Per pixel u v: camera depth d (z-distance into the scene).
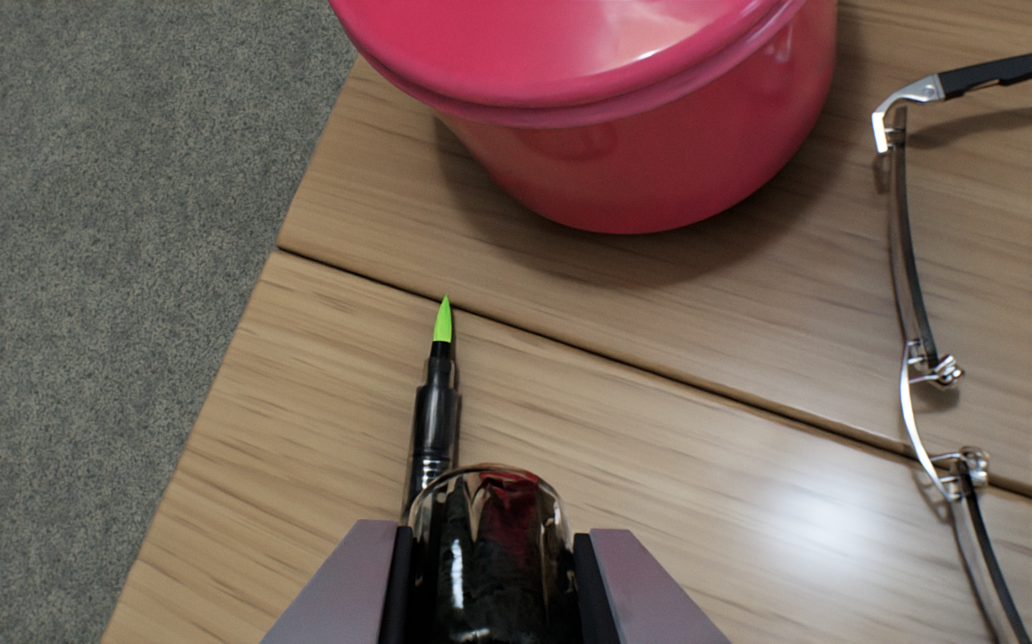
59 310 1.277
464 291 0.275
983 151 0.240
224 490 0.282
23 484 1.221
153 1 1.372
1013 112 0.240
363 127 0.300
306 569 0.267
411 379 0.273
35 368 1.264
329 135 0.304
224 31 1.315
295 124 1.236
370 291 0.284
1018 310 0.227
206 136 1.276
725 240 0.255
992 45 0.246
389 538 0.134
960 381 0.228
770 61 0.198
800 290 0.245
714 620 0.231
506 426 0.260
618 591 0.119
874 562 0.223
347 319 0.284
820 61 0.223
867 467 0.229
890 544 0.223
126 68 1.354
